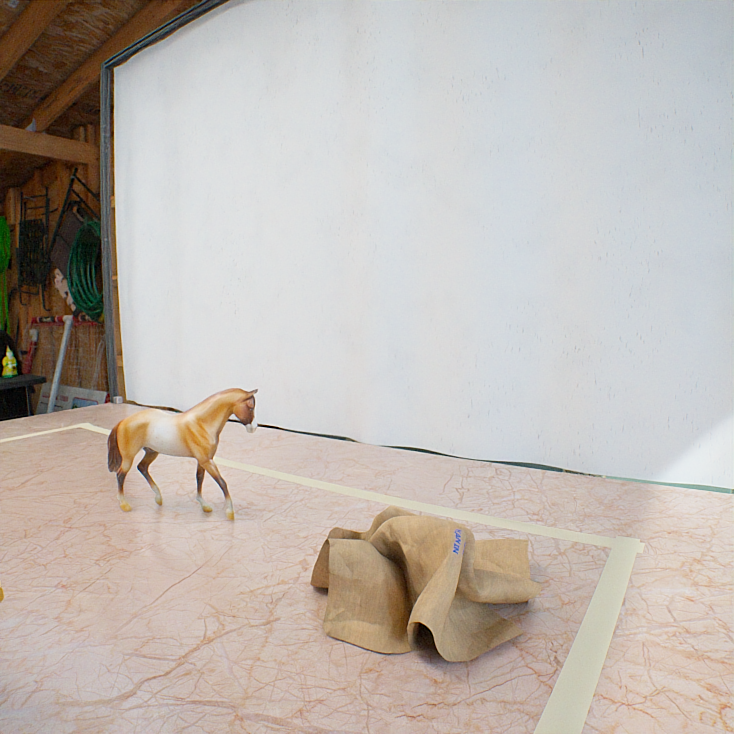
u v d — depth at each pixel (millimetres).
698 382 659
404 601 389
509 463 1262
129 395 1453
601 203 699
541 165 749
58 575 460
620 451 722
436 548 376
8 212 3891
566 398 765
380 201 890
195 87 1138
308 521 605
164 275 1292
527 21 726
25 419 1187
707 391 656
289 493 700
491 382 819
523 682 321
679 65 617
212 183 1136
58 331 3817
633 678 315
